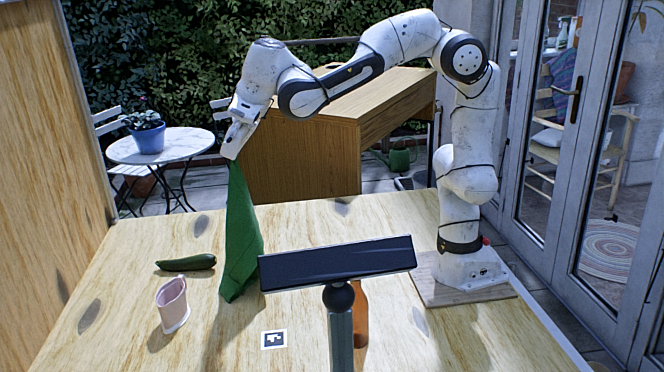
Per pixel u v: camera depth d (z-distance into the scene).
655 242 1.838
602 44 2.007
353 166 2.102
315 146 2.163
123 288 1.483
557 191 2.427
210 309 1.375
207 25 4.782
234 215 1.300
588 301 2.277
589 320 2.286
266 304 1.384
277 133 2.244
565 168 2.341
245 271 1.347
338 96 1.097
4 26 1.245
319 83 1.067
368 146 2.161
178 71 4.942
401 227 1.747
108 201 1.832
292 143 2.223
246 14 4.778
